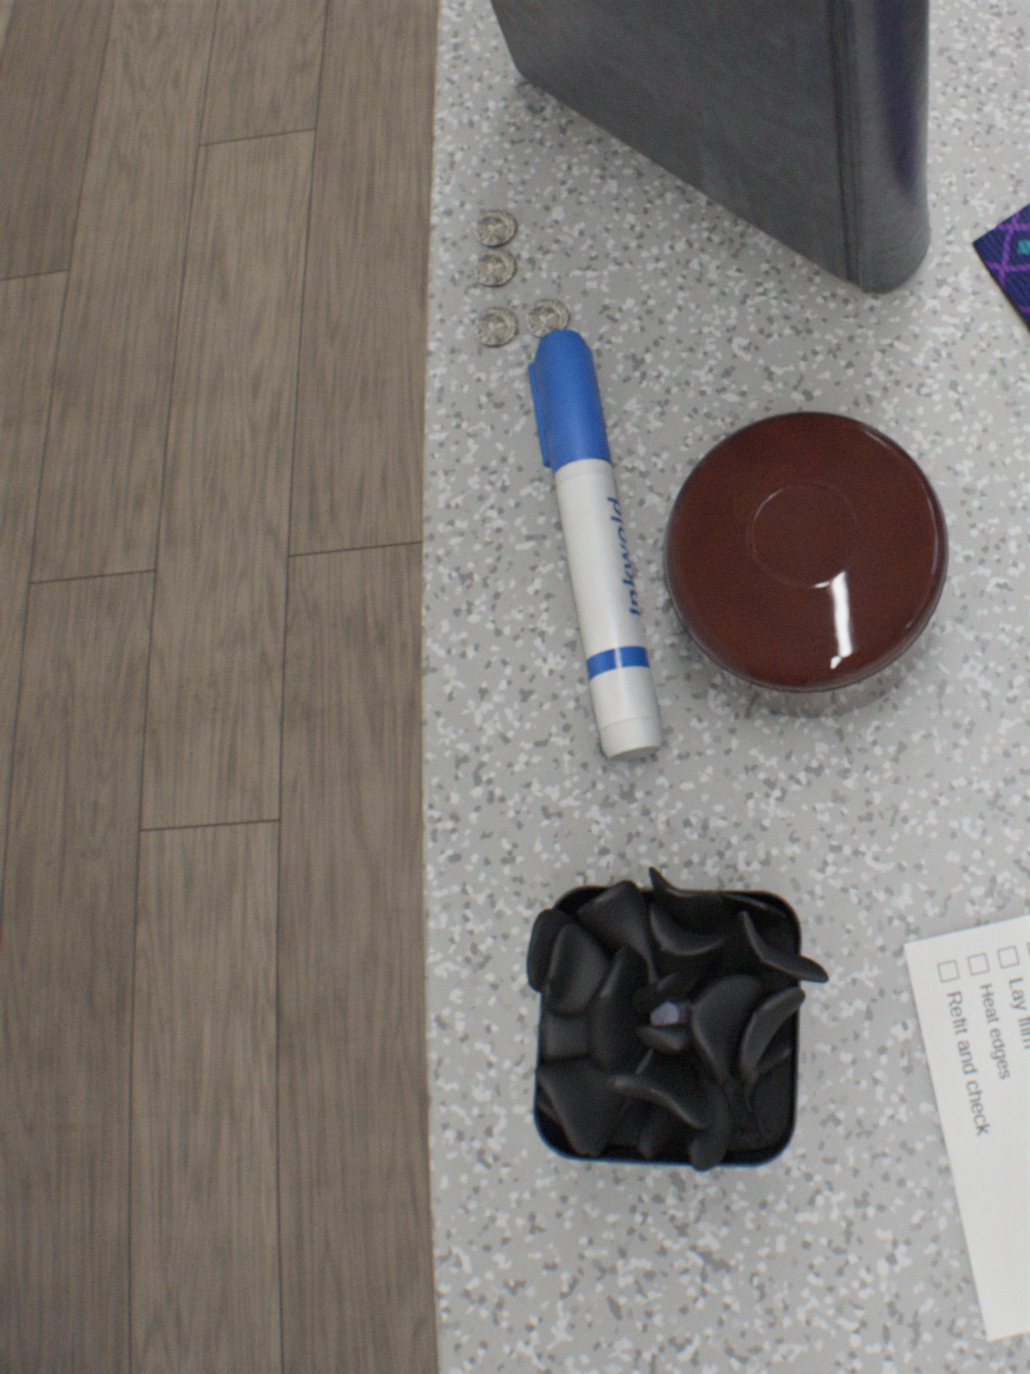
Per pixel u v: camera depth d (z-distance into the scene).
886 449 0.391
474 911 0.390
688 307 0.459
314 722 1.342
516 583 0.426
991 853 0.393
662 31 0.397
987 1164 0.360
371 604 1.386
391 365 1.485
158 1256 1.158
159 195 1.577
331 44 1.650
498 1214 0.359
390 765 1.325
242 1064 1.222
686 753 0.405
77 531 1.423
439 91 0.495
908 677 0.412
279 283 1.527
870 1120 0.367
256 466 1.445
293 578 1.398
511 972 0.383
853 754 0.404
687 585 0.378
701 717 0.409
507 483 0.438
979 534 0.428
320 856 1.293
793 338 0.454
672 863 0.394
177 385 1.483
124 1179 1.183
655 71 0.422
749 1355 0.345
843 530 0.379
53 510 1.432
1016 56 0.494
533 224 0.473
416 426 1.457
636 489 0.436
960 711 0.408
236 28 1.666
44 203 1.580
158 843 1.299
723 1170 0.363
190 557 1.409
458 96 0.494
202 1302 1.143
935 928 0.385
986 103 0.486
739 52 0.379
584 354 0.438
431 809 0.401
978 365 0.449
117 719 1.346
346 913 1.273
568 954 0.320
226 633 1.377
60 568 1.408
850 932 0.385
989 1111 0.365
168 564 1.406
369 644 1.370
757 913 0.335
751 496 0.383
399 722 1.340
